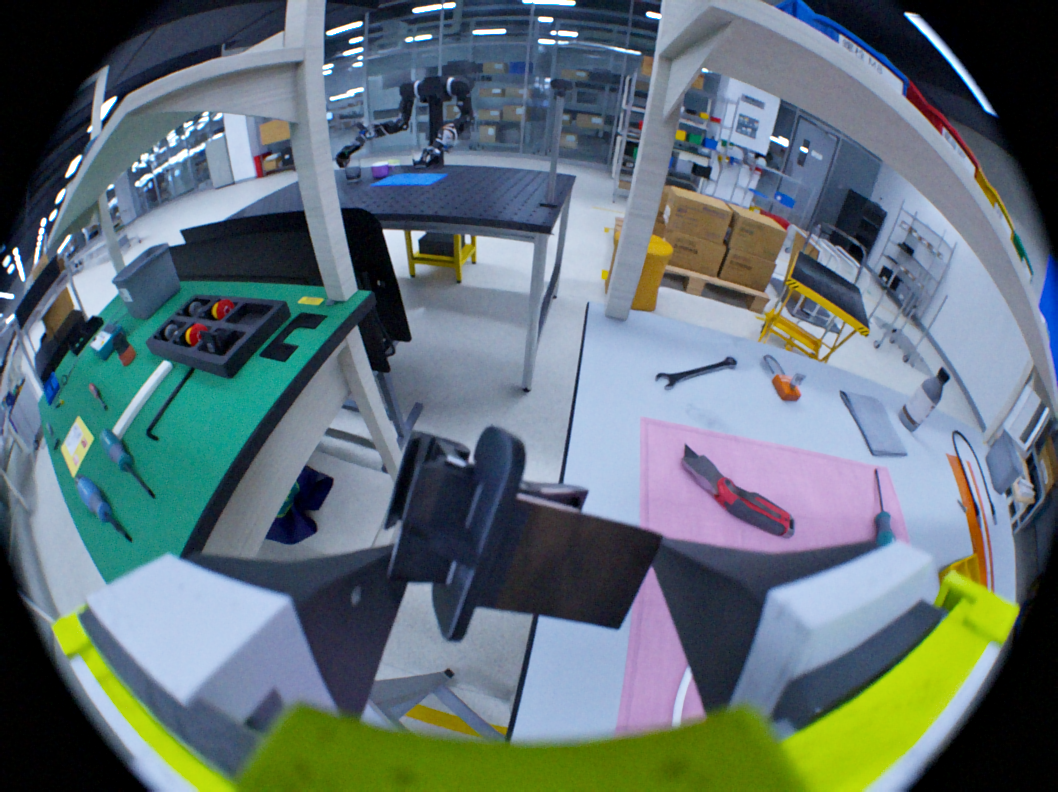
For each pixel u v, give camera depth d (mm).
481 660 797
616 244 1821
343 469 963
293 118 279
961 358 2129
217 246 617
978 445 419
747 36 111
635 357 488
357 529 844
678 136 3060
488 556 73
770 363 515
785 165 4232
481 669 779
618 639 243
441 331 1745
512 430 1355
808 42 78
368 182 1321
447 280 2106
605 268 2380
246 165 5295
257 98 211
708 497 339
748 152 3825
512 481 73
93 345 362
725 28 108
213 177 5463
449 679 690
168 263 491
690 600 66
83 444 243
